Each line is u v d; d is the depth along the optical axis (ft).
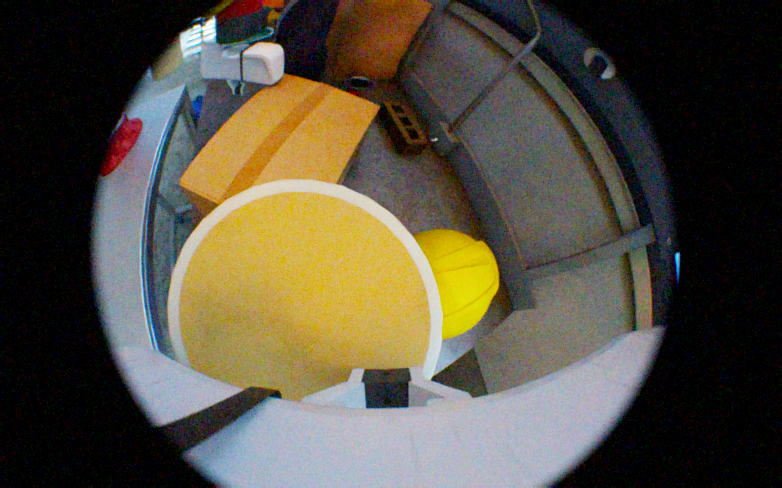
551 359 1.534
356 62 1.642
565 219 1.261
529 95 1.137
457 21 1.228
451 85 1.744
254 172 0.791
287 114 0.932
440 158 1.933
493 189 1.824
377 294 0.354
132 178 0.732
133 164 0.741
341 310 0.325
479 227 1.847
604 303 1.014
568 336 1.353
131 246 0.677
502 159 1.625
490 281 1.009
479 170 1.698
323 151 0.945
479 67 1.378
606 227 0.944
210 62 0.653
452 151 1.886
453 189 1.863
